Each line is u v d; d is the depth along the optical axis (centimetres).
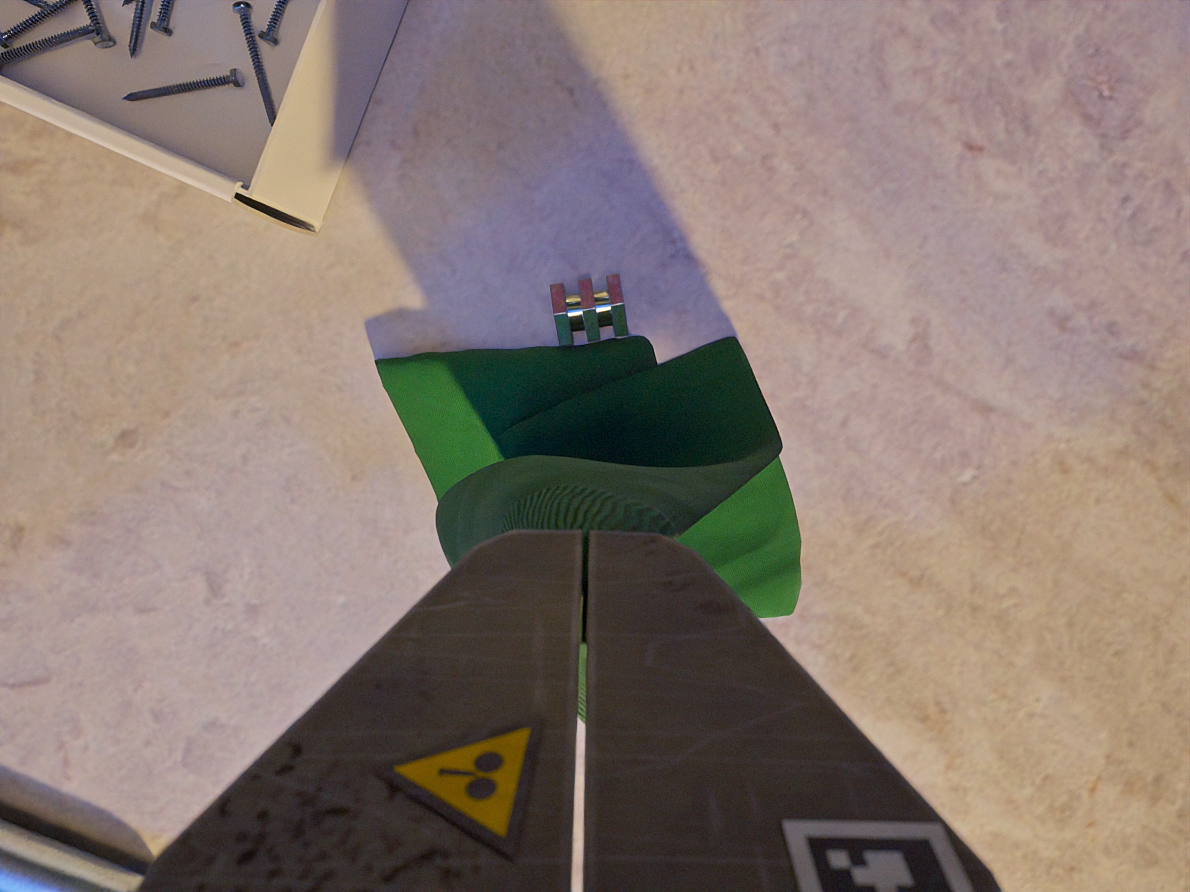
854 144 30.7
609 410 30.5
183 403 32.0
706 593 10.6
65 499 32.4
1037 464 32.0
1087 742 33.3
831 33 30.3
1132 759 33.3
